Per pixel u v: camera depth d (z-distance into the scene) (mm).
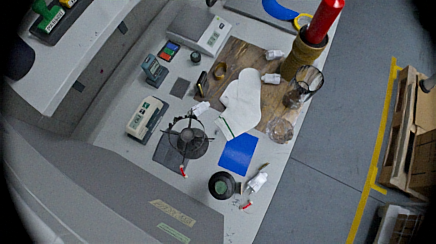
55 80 277
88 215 184
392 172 1379
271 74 751
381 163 1541
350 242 1367
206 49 784
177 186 667
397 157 1407
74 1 313
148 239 209
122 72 703
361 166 1539
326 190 1492
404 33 1959
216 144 708
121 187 341
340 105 1702
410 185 1321
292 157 1575
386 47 1893
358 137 1612
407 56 1862
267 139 711
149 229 237
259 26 863
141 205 308
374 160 1550
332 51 1872
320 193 1487
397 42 1916
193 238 287
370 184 1493
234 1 886
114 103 736
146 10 727
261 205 645
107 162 467
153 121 713
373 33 1946
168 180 673
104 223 189
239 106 727
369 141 1600
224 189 431
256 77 781
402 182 1372
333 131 1632
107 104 701
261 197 652
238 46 829
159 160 692
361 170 1530
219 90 769
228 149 701
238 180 670
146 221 256
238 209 642
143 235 212
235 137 714
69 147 387
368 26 1975
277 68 794
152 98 691
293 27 836
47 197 166
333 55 1858
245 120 725
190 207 488
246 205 616
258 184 628
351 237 1378
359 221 1411
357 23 1985
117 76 688
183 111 748
